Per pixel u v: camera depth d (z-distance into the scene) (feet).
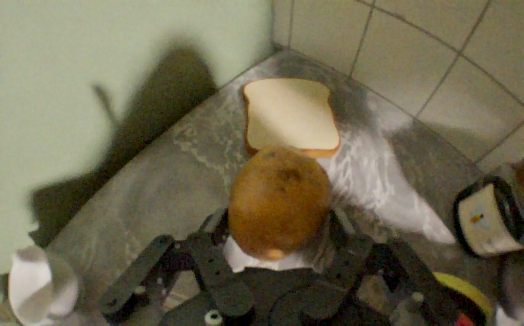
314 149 0.663
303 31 0.873
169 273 0.348
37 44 0.303
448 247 0.519
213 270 0.255
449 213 0.575
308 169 0.431
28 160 0.428
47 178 0.514
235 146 0.727
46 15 0.280
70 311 0.374
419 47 0.564
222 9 0.688
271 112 0.743
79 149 0.578
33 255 0.397
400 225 0.572
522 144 0.418
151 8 0.494
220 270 0.255
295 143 0.675
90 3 0.350
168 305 0.484
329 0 0.675
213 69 0.869
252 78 0.906
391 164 0.679
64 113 0.472
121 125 0.675
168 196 0.642
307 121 0.720
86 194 0.692
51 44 0.334
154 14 0.515
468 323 0.230
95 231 0.581
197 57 0.761
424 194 0.617
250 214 0.401
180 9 0.568
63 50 0.371
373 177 0.657
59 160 0.529
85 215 0.607
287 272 0.276
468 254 0.495
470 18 0.359
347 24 0.706
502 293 0.377
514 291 0.333
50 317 0.303
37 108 0.390
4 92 0.286
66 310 0.358
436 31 0.477
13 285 0.318
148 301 0.232
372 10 0.593
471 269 0.467
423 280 0.212
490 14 0.301
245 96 0.790
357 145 0.720
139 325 0.196
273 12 0.894
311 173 0.428
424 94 0.669
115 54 0.505
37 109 0.391
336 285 0.218
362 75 0.831
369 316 0.184
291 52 1.013
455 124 0.632
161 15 0.535
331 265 0.254
